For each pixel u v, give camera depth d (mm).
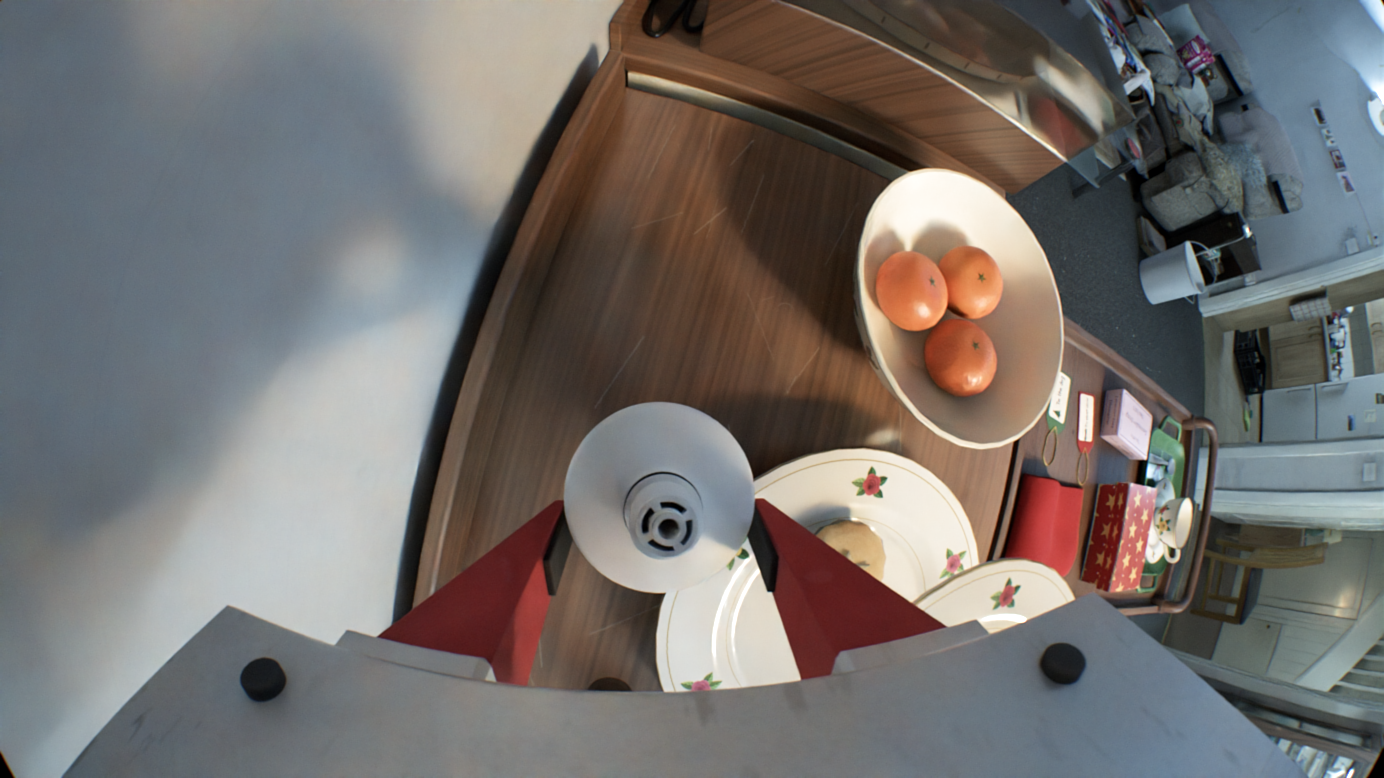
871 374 311
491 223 246
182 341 63
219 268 71
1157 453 458
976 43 232
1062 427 433
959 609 131
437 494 220
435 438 252
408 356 197
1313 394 1033
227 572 84
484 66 166
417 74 125
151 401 54
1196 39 878
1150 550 420
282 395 110
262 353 97
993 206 272
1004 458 319
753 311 305
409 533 236
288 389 113
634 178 306
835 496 267
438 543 217
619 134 309
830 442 301
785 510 262
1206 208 1110
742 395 298
